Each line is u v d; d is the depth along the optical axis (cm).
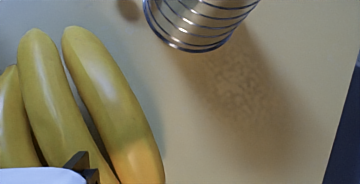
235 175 36.2
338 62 43.6
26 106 25.3
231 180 35.9
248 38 41.1
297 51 42.4
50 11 35.8
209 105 37.5
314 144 39.5
